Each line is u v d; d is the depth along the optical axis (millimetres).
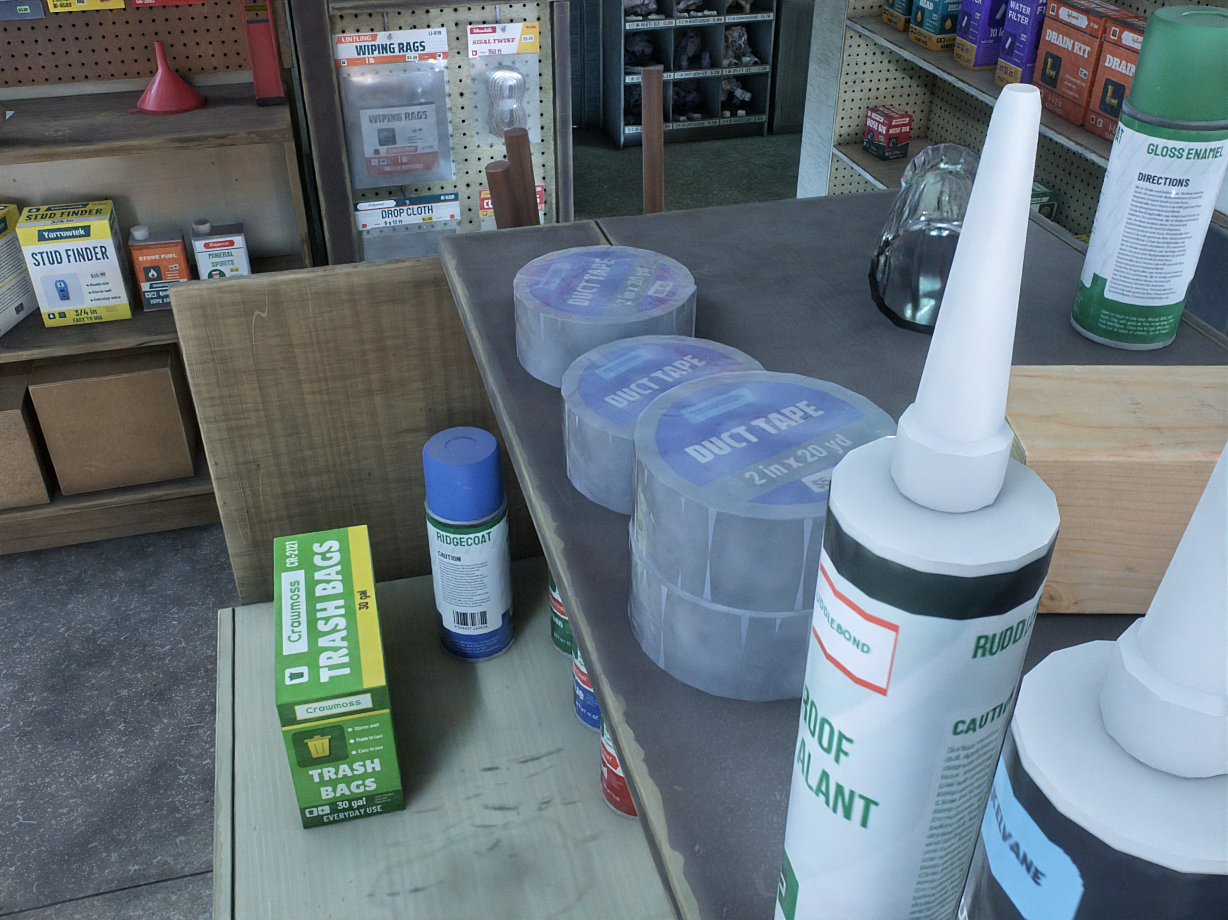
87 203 2384
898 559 243
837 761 283
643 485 484
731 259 884
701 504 456
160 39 2372
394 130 2115
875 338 776
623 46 4584
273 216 2652
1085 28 2336
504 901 806
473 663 1003
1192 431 510
